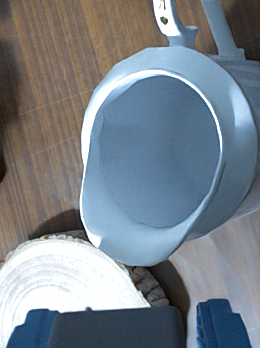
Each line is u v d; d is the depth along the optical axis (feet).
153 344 0.518
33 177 1.318
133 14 1.179
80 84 1.246
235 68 0.885
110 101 0.894
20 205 1.340
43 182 1.307
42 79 1.286
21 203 1.338
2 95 1.337
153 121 1.069
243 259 1.121
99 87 0.913
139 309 0.572
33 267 1.261
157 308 0.572
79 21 1.234
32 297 1.268
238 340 0.695
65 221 1.290
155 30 1.161
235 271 1.130
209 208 0.832
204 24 1.117
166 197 1.028
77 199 1.272
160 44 1.159
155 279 1.202
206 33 1.117
